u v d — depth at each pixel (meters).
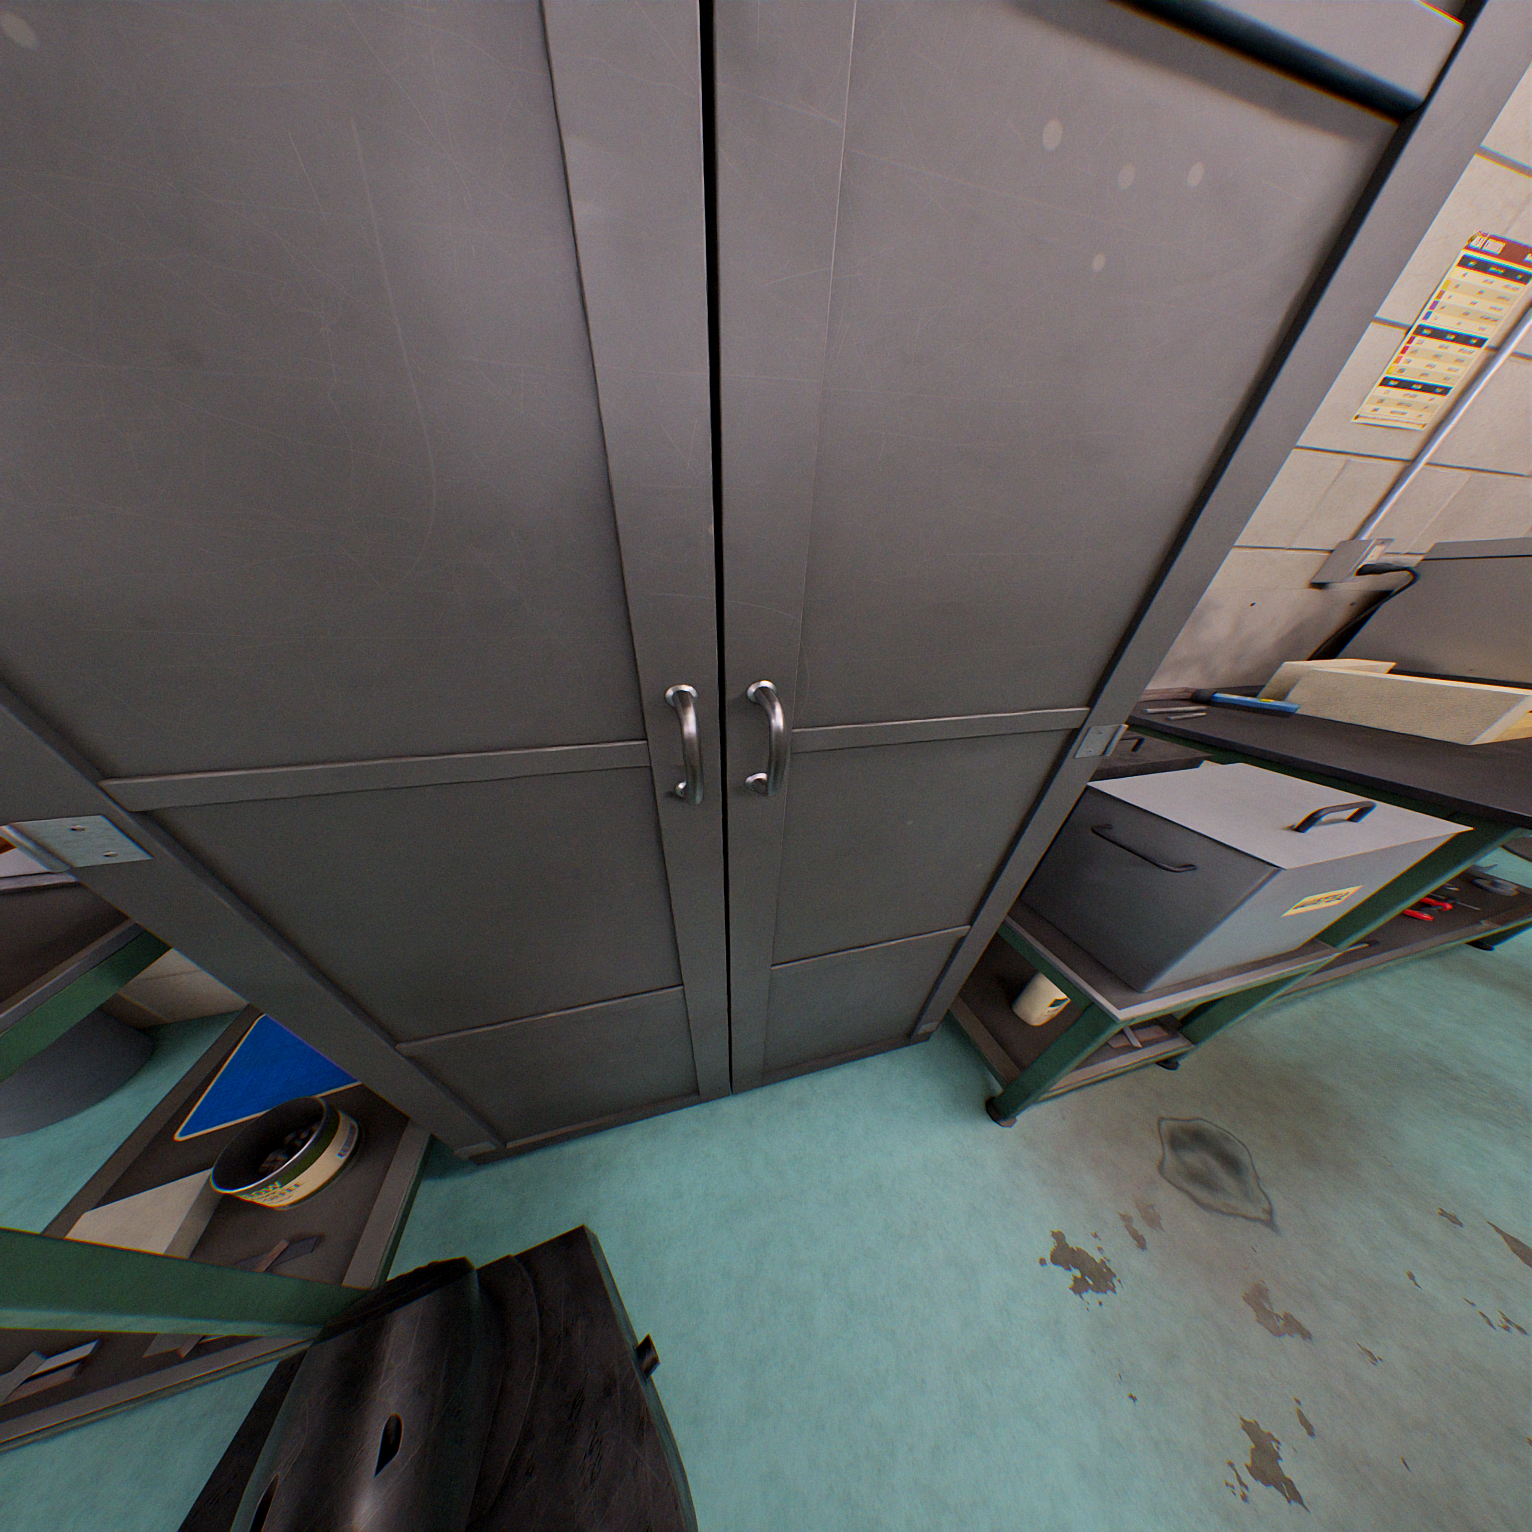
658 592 0.227
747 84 0.143
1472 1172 0.661
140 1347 0.445
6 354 0.142
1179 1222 0.607
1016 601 0.294
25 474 0.158
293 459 0.172
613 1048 0.523
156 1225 0.504
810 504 0.221
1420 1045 0.847
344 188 0.140
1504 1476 0.434
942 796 0.397
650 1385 0.444
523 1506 0.353
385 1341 0.345
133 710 0.207
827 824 0.380
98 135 0.125
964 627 0.296
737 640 0.254
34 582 0.174
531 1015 0.438
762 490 0.212
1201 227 0.200
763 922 0.431
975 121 0.165
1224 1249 0.582
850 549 0.246
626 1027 0.501
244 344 0.153
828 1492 0.424
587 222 0.151
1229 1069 0.802
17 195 0.127
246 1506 0.291
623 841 0.333
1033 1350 0.504
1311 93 0.183
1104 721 0.380
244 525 0.180
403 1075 0.432
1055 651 0.329
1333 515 0.849
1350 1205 0.625
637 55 0.135
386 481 0.182
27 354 0.143
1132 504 0.273
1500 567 0.801
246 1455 0.373
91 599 0.181
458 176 0.144
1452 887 1.015
